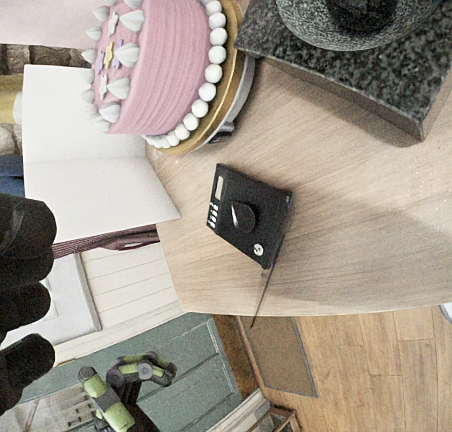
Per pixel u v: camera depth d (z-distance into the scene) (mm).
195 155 316
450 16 57
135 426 135
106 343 1092
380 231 166
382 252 166
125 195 337
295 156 212
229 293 308
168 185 377
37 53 466
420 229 143
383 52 83
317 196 202
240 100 229
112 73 190
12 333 817
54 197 274
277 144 224
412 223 147
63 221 260
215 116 204
